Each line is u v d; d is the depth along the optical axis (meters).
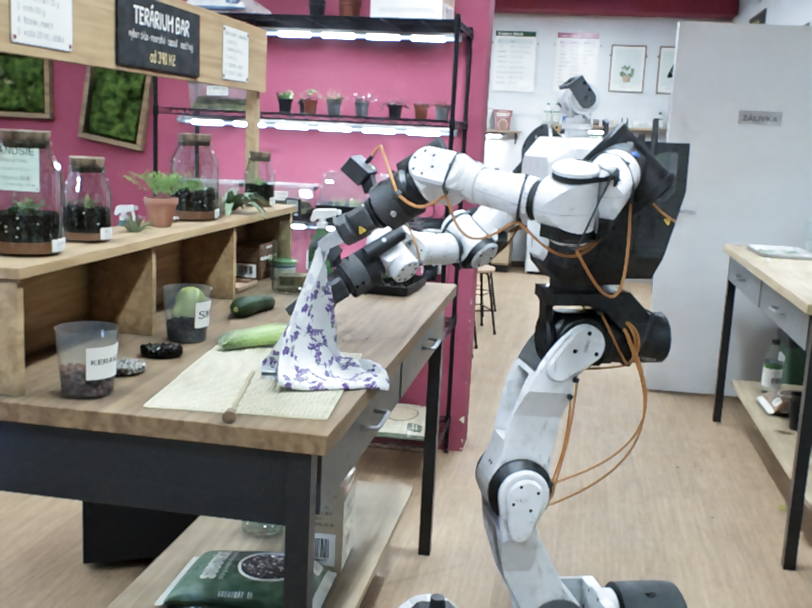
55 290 1.959
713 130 5.093
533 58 9.897
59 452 1.598
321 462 1.567
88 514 2.884
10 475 1.623
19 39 1.682
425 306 2.615
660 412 4.952
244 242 2.932
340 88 4.016
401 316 2.456
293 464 1.515
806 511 3.687
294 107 4.064
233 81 2.731
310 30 3.746
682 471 4.070
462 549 3.196
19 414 1.566
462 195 1.631
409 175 1.697
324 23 3.787
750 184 5.112
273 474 1.535
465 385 4.131
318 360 1.771
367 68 3.981
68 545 3.080
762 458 4.294
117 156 4.245
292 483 1.520
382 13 3.603
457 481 3.821
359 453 1.861
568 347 1.992
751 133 5.068
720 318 5.252
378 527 2.797
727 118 5.073
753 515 3.620
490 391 5.196
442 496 3.655
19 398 1.586
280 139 4.098
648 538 3.360
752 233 5.152
